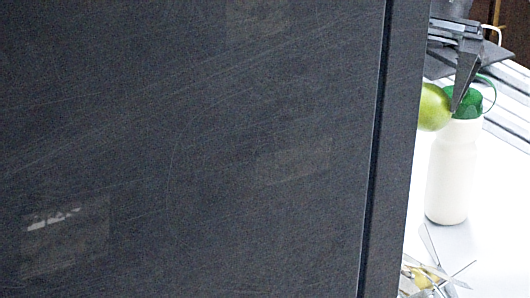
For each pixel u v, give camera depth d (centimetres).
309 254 93.2
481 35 180.4
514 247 195.9
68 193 79.3
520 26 326.0
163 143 81.9
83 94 77.1
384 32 89.9
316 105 88.0
